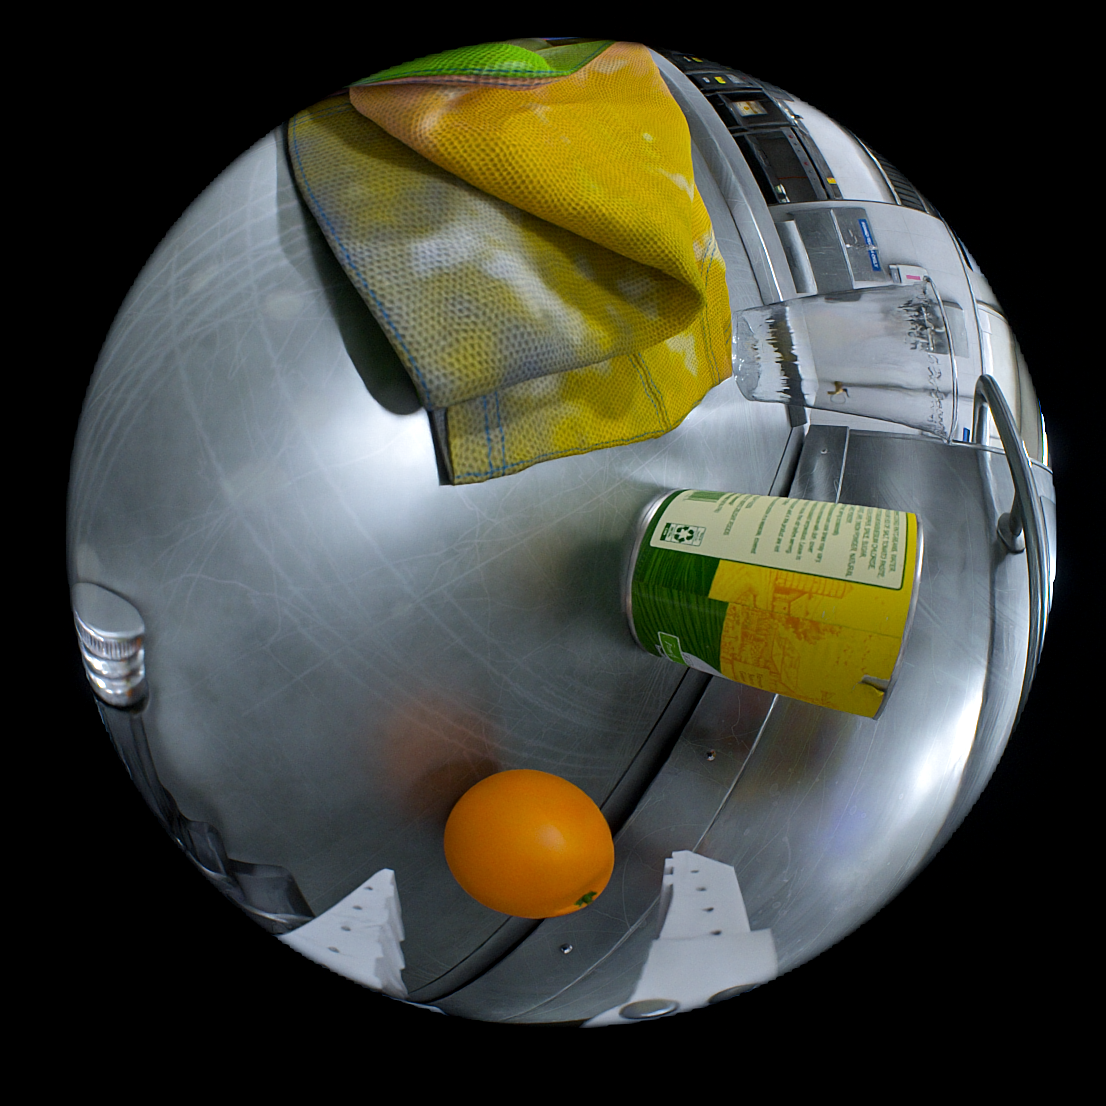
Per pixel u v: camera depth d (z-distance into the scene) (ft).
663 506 0.512
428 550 0.309
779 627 0.365
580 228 0.292
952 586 0.553
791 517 0.400
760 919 0.343
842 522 0.359
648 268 0.375
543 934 0.450
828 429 1.062
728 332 0.582
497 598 0.364
